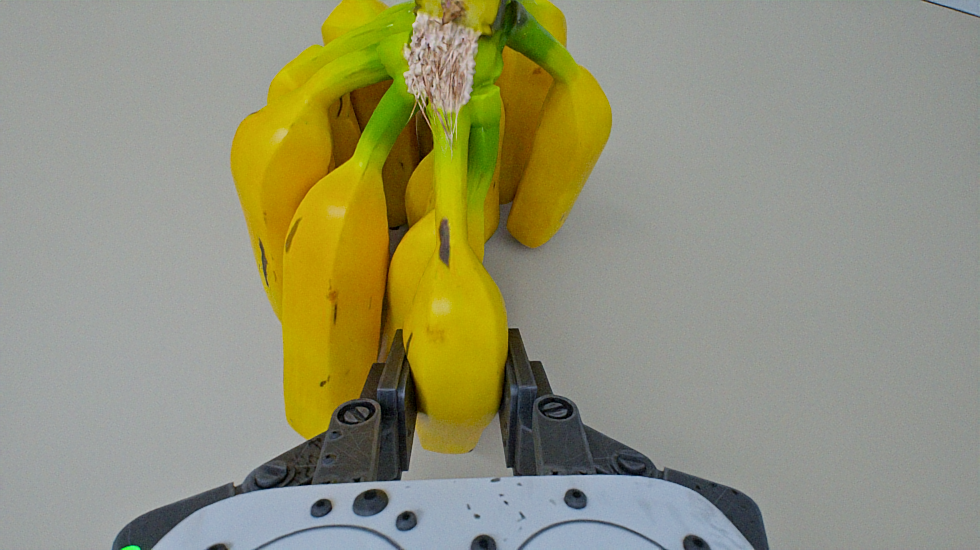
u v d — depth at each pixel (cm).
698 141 31.9
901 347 27.2
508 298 25.7
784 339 26.6
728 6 38.0
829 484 23.6
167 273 24.2
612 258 27.5
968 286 29.5
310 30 32.0
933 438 25.2
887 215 31.1
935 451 24.9
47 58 28.7
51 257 23.9
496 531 6.3
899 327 27.7
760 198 30.5
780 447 24.1
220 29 31.2
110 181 25.9
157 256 24.5
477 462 22.2
